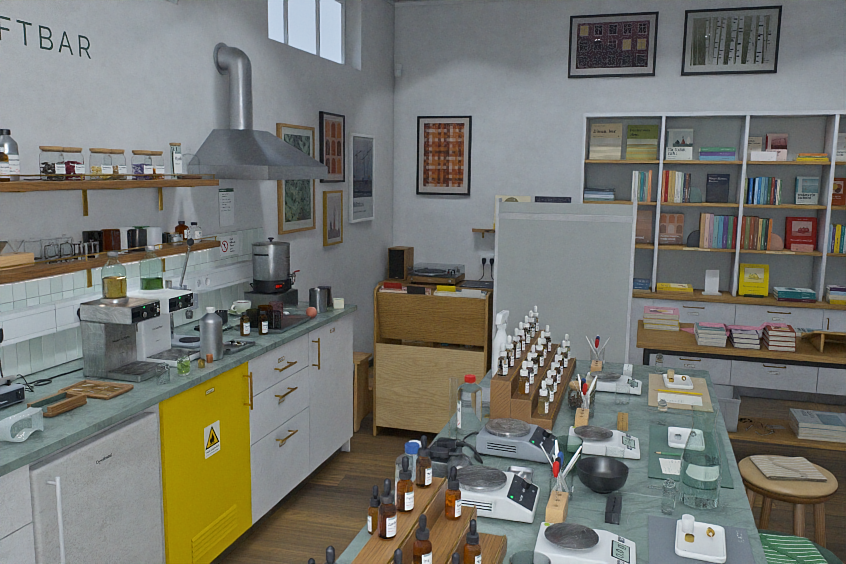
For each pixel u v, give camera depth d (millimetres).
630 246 4096
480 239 6532
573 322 4250
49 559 2167
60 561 2210
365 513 3663
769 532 2180
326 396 4035
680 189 5719
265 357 3348
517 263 4300
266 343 3337
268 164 3571
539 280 4275
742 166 5546
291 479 3675
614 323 4181
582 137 6150
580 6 6011
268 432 3416
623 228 4094
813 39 5548
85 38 2980
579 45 6034
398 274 6476
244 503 3239
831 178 5374
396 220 6743
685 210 5974
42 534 2136
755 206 5556
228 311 3994
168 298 2887
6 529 2005
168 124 3527
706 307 5625
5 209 2656
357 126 5802
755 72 5669
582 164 5888
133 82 3273
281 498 3581
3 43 2609
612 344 4201
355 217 5810
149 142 3400
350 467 4227
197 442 2862
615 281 4147
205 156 3708
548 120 6213
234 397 3108
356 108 5762
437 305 4506
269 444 3431
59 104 2871
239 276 4086
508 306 4352
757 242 5615
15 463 1985
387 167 6523
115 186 2863
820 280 5490
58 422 2274
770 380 5561
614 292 4157
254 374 3260
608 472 1881
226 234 4052
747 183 5809
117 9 3150
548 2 6081
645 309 4601
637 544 1570
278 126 4532
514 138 6319
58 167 2682
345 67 5512
